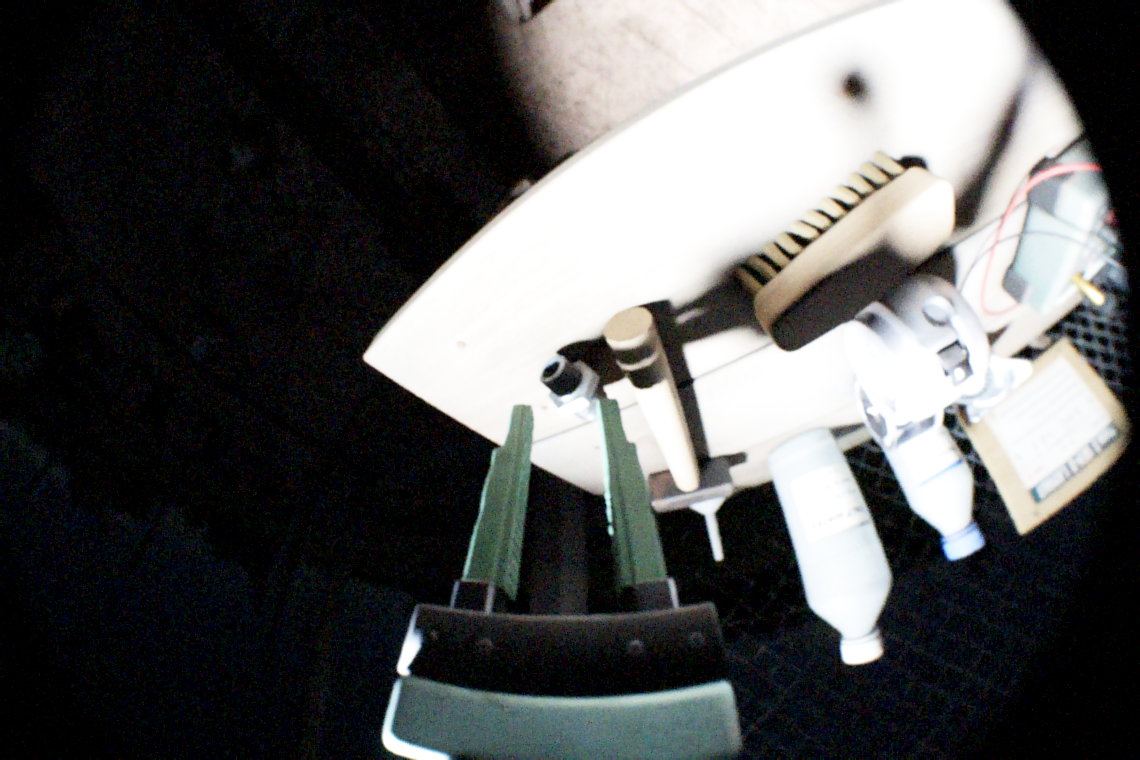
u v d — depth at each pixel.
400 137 0.536
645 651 0.050
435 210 0.679
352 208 0.657
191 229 0.606
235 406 1.518
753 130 0.086
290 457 2.098
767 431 0.258
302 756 0.597
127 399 1.864
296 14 0.273
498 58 0.423
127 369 1.315
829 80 0.061
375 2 0.301
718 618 27.275
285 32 0.295
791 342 0.116
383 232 0.717
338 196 0.627
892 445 0.152
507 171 0.603
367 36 0.354
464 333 0.177
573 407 0.172
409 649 0.053
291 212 0.640
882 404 0.126
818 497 0.215
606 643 0.053
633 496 0.101
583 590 0.674
